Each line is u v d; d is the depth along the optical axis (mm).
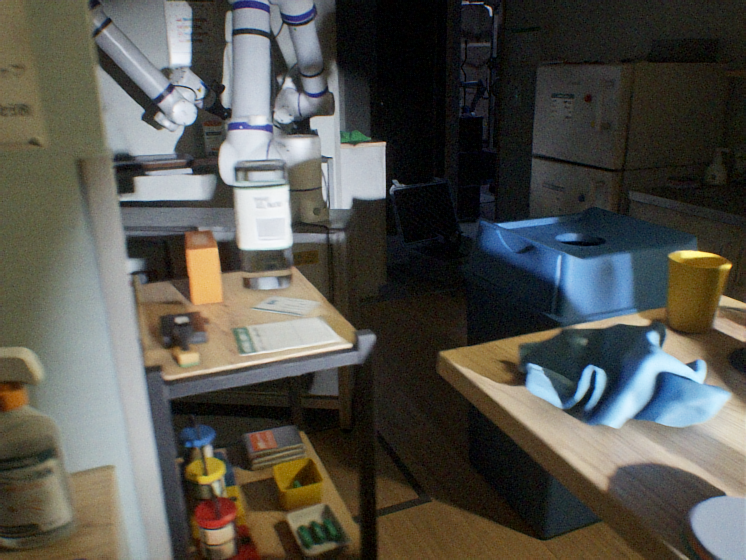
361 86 6255
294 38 2294
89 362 777
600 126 2318
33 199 700
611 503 516
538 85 2694
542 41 3586
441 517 1894
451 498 1978
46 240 718
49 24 657
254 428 2365
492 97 9525
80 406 788
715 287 799
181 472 1238
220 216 2283
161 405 824
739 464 554
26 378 633
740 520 463
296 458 1333
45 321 743
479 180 5401
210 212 2350
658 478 538
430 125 4920
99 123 703
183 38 2865
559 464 577
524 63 3766
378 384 2705
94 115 699
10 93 661
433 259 3912
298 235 2111
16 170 685
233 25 2131
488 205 6160
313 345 932
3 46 647
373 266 3698
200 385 840
